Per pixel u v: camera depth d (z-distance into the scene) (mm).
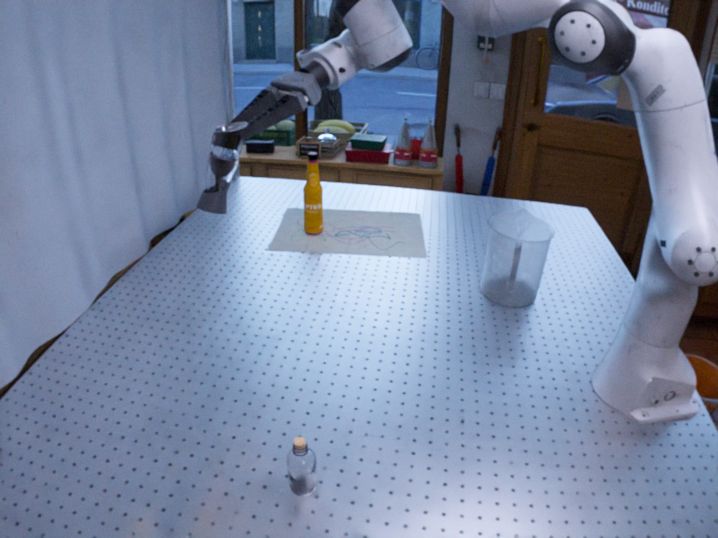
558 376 818
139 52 1052
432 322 963
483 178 2747
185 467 635
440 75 2558
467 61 2427
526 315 991
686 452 638
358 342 902
